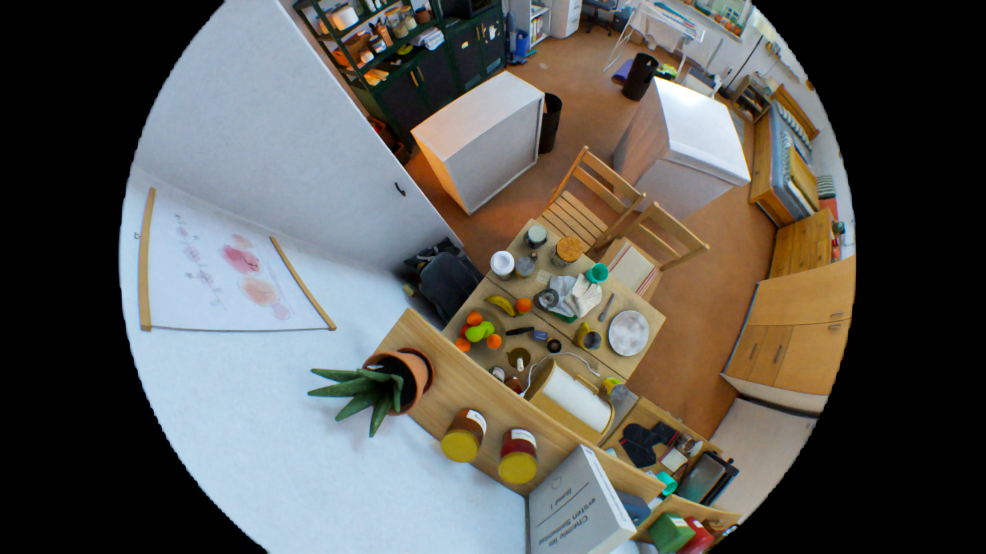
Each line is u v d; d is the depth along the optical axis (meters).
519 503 0.349
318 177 0.608
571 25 2.149
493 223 1.862
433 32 1.330
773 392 0.783
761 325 1.159
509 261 0.781
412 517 0.211
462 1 1.292
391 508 0.208
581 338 0.847
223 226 0.412
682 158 0.953
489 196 1.887
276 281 0.472
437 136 1.200
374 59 1.173
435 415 0.439
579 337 0.879
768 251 1.485
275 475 0.140
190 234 0.277
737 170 0.856
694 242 0.887
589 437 0.702
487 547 0.207
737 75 1.632
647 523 0.299
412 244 1.377
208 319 0.219
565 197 1.371
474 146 1.248
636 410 0.732
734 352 1.350
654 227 1.705
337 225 0.864
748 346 1.194
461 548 0.189
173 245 0.214
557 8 1.922
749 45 1.098
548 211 1.364
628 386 1.474
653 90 1.069
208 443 0.096
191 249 0.261
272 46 0.233
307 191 0.628
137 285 0.098
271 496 0.111
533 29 2.095
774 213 1.431
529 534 0.265
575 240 0.841
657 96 1.027
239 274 0.364
